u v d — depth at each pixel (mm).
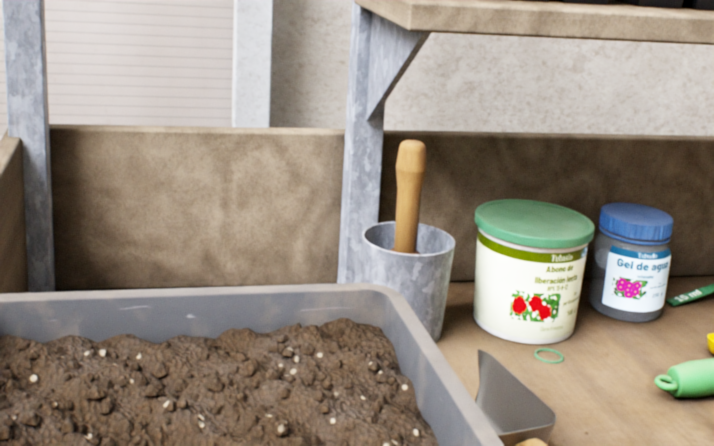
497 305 932
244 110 1061
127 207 959
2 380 557
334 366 611
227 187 978
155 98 1053
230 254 999
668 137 1092
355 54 936
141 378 580
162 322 635
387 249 960
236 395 577
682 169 1102
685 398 845
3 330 608
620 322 999
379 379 598
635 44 1221
